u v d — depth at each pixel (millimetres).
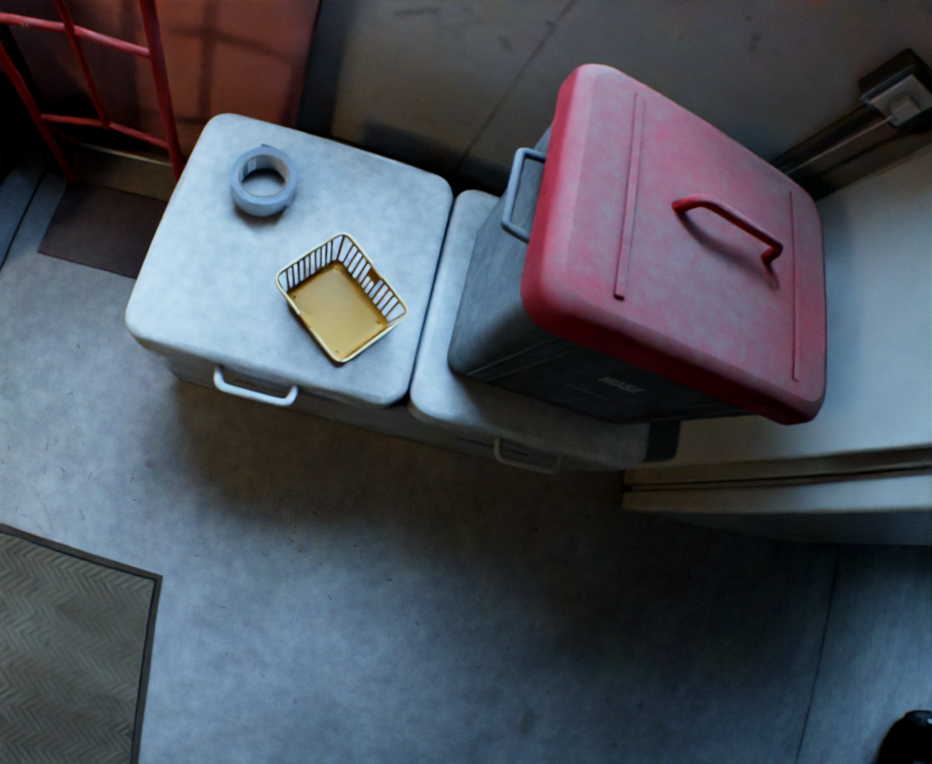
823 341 653
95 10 811
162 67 719
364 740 1183
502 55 931
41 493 1034
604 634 1428
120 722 997
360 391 885
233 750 1079
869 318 773
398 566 1282
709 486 1156
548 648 1370
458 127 1169
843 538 1238
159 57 694
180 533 1133
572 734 1353
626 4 749
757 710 1578
